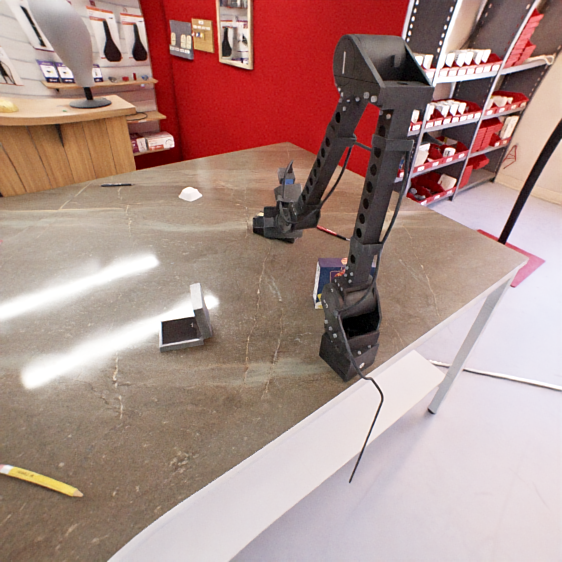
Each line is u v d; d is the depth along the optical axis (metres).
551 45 3.270
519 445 1.532
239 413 0.637
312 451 1.245
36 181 1.524
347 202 1.344
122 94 3.089
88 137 1.563
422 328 0.829
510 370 1.854
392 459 1.460
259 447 0.590
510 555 1.254
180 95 3.293
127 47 2.852
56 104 1.470
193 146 3.451
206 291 0.897
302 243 1.099
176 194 1.330
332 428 1.318
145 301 0.858
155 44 3.062
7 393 0.645
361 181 1.511
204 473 0.551
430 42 2.274
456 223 1.251
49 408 0.623
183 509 0.555
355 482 1.381
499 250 1.122
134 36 2.810
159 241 1.070
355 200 1.361
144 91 3.189
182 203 1.274
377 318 0.663
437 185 3.314
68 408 0.625
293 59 1.974
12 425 0.600
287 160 1.672
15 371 0.682
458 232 1.200
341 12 1.620
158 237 1.087
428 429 1.573
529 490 1.402
